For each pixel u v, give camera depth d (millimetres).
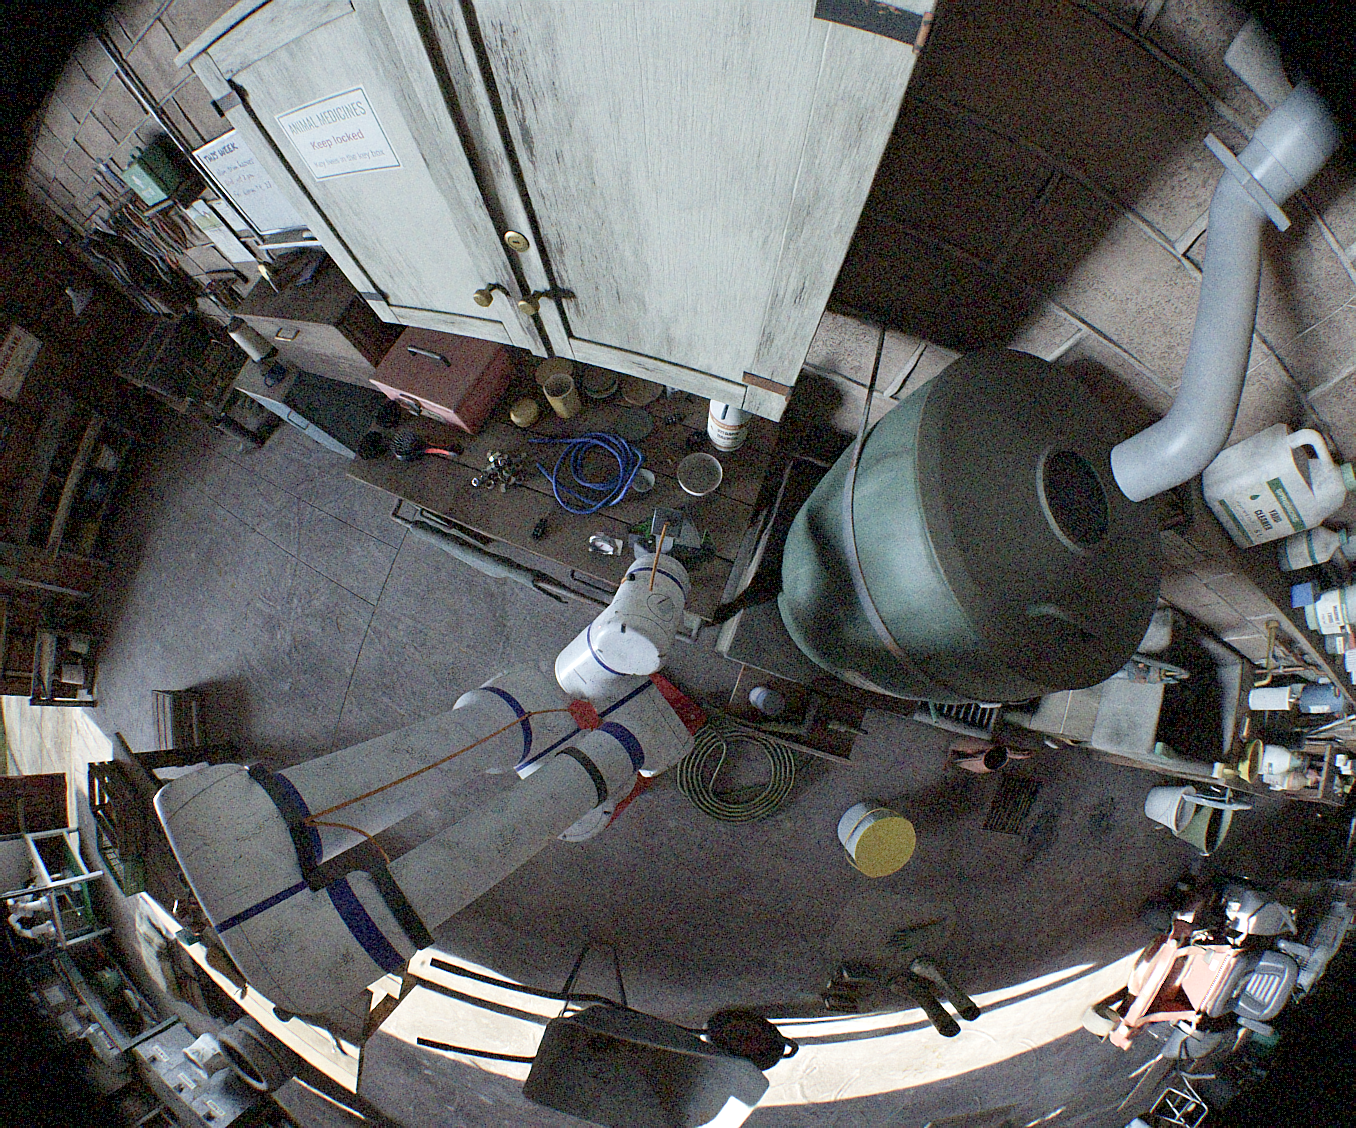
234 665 1783
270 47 139
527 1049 1358
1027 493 426
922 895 1552
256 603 1860
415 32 169
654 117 263
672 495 1031
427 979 1444
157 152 351
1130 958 1275
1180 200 203
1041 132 256
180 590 1875
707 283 452
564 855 1632
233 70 147
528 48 204
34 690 1049
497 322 654
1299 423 261
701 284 457
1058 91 198
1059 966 1354
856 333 745
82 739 1570
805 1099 1250
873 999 1421
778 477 1473
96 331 1335
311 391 1367
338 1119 980
